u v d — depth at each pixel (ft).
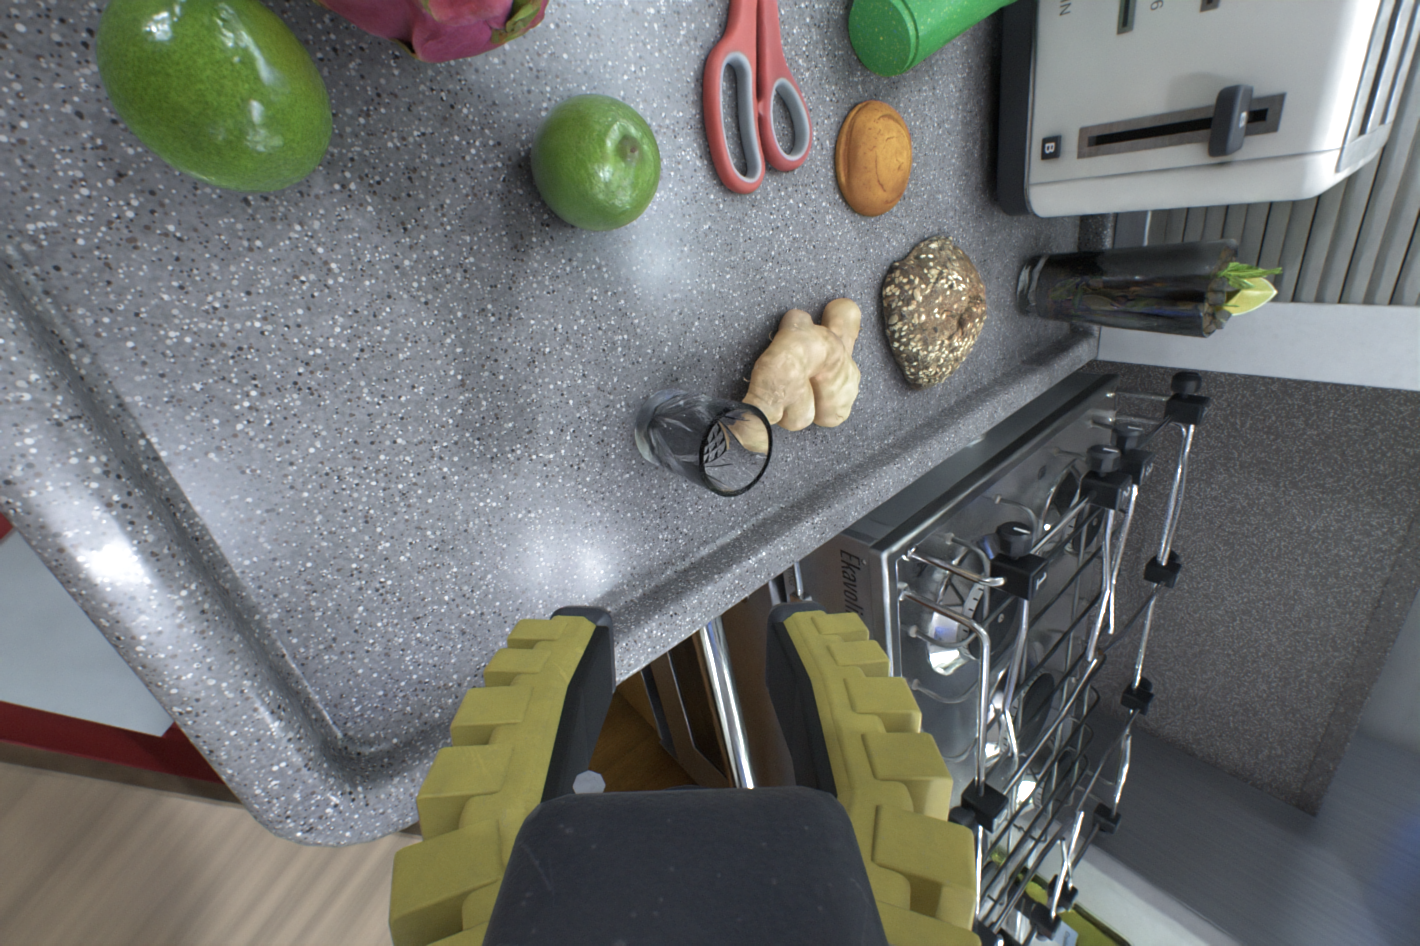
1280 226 1.693
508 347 0.915
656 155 0.792
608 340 1.020
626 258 1.003
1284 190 1.180
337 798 0.826
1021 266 1.858
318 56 0.693
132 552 0.624
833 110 1.212
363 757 0.915
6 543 2.120
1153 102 1.256
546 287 0.930
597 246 0.966
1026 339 2.003
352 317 0.778
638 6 0.912
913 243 1.486
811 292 1.302
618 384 1.054
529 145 0.862
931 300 1.427
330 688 0.875
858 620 0.411
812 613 0.423
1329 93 1.069
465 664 1.001
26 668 2.233
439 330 0.848
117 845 0.879
